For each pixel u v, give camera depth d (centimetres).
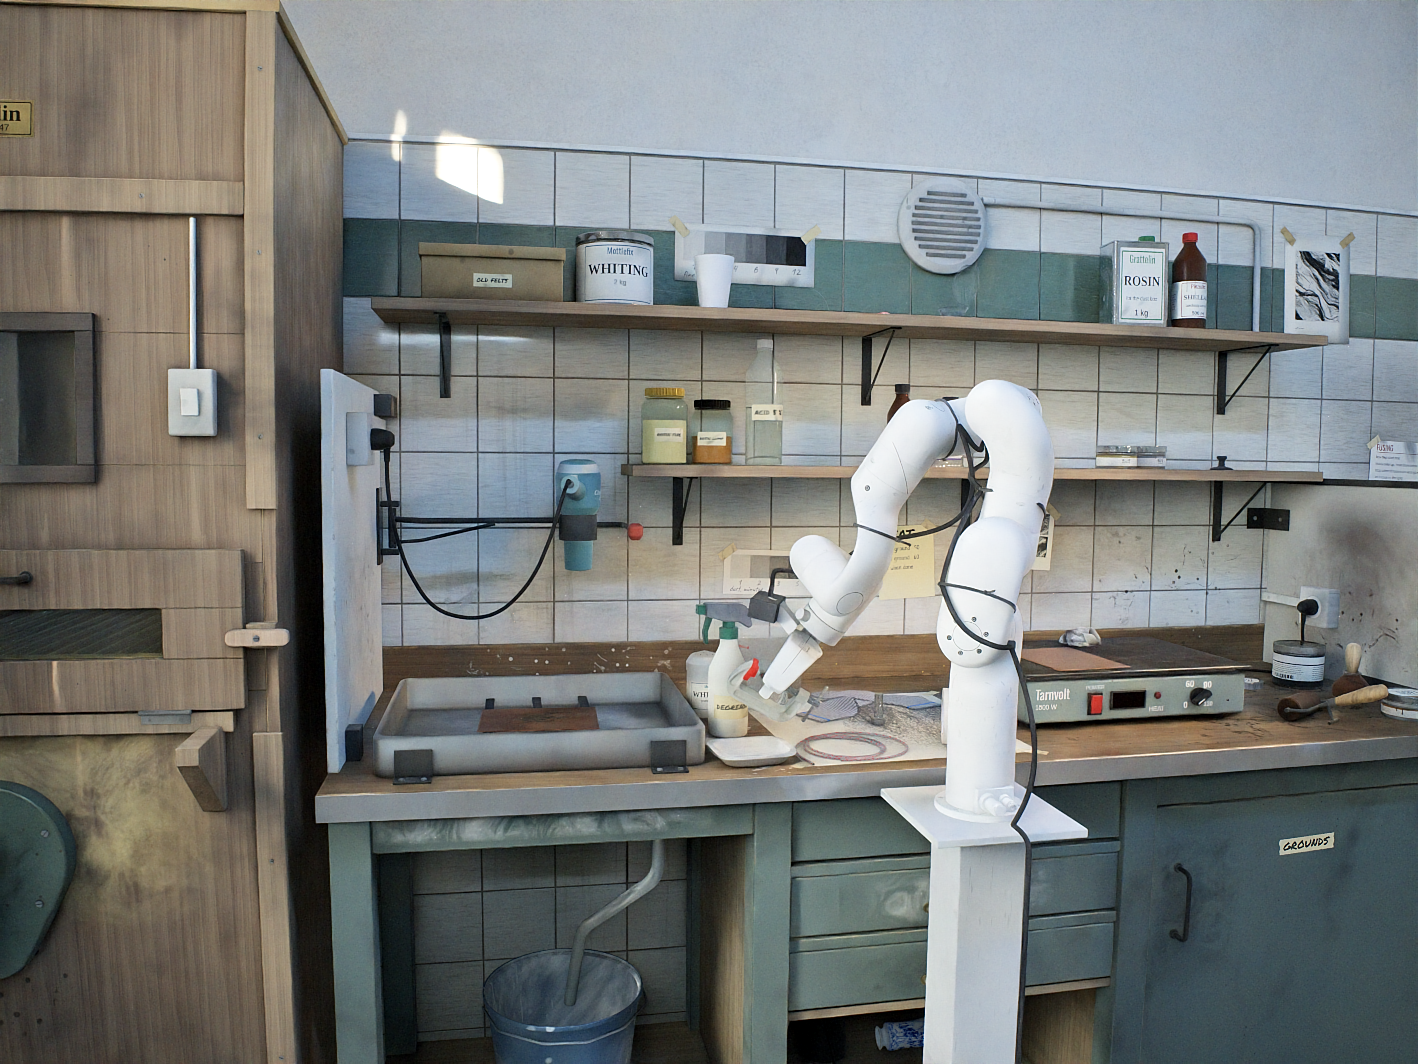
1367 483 211.9
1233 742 172.6
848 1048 210.1
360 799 143.6
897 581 227.2
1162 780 172.2
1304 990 180.9
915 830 164.4
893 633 228.1
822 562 153.3
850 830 162.3
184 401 136.3
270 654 143.1
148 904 142.1
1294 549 233.6
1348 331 244.6
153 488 138.8
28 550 134.7
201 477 139.9
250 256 138.0
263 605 142.5
